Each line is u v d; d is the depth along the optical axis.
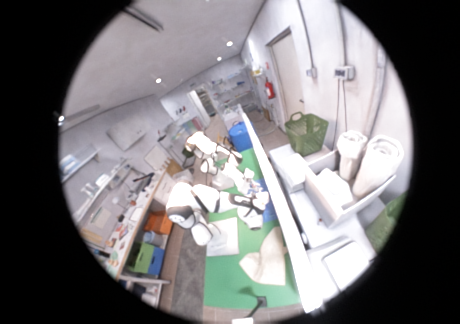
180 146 3.880
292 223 0.311
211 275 0.601
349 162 0.490
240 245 0.729
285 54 1.355
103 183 1.201
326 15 0.436
